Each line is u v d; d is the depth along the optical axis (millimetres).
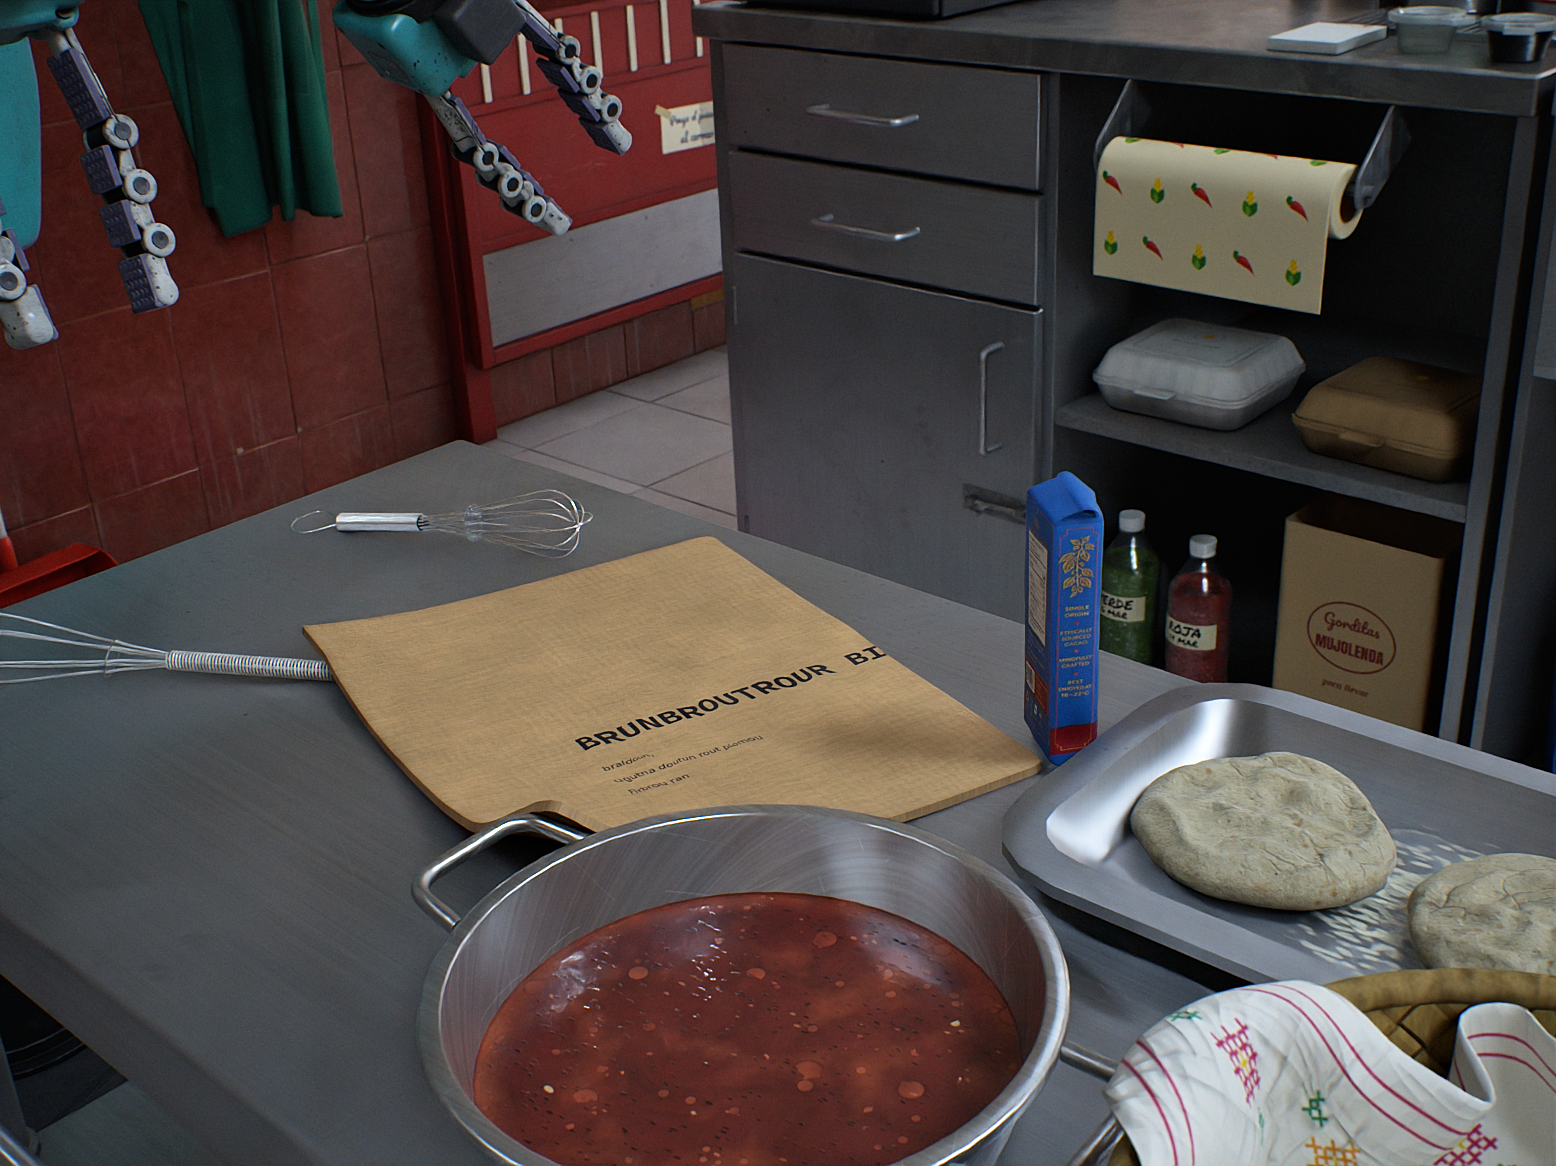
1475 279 2365
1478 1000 476
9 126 1367
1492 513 1887
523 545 929
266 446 3244
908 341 2304
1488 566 1919
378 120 3244
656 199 3690
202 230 3043
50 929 657
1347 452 2003
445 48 901
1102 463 2330
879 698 776
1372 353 2346
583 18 3437
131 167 794
